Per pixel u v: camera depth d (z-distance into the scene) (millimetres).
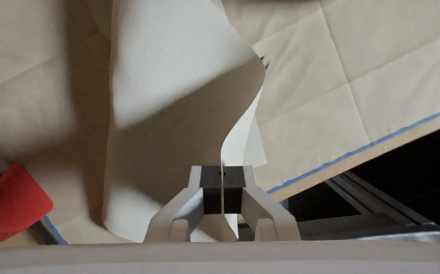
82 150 206
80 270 54
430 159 1182
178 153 189
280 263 56
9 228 172
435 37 192
